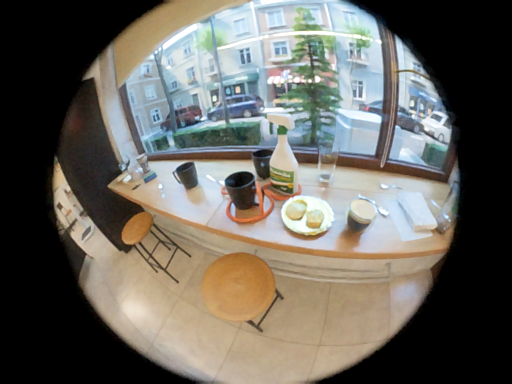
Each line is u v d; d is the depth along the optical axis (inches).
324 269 34.19
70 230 54.94
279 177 18.69
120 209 44.25
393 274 26.48
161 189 24.64
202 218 17.92
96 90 23.60
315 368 13.07
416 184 16.16
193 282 38.40
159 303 30.44
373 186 18.29
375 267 27.29
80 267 26.50
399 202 14.31
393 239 10.57
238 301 16.58
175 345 19.32
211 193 22.32
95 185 32.47
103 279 31.64
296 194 19.00
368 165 22.09
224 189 22.79
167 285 36.60
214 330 25.43
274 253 36.18
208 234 42.91
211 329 25.62
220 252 48.18
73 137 20.02
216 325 26.79
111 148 37.94
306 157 26.16
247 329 25.86
